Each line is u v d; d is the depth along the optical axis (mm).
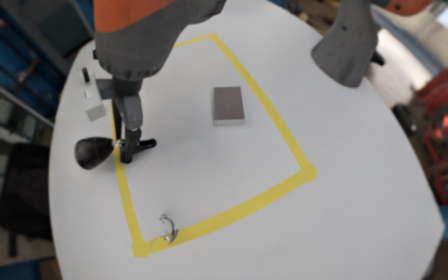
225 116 331
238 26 542
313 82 403
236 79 408
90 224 264
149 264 236
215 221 272
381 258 189
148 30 109
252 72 419
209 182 302
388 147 307
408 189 245
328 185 285
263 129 344
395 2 123
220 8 156
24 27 689
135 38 110
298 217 265
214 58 450
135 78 157
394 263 172
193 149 331
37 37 921
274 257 237
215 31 527
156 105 384
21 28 669
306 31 543
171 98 391
